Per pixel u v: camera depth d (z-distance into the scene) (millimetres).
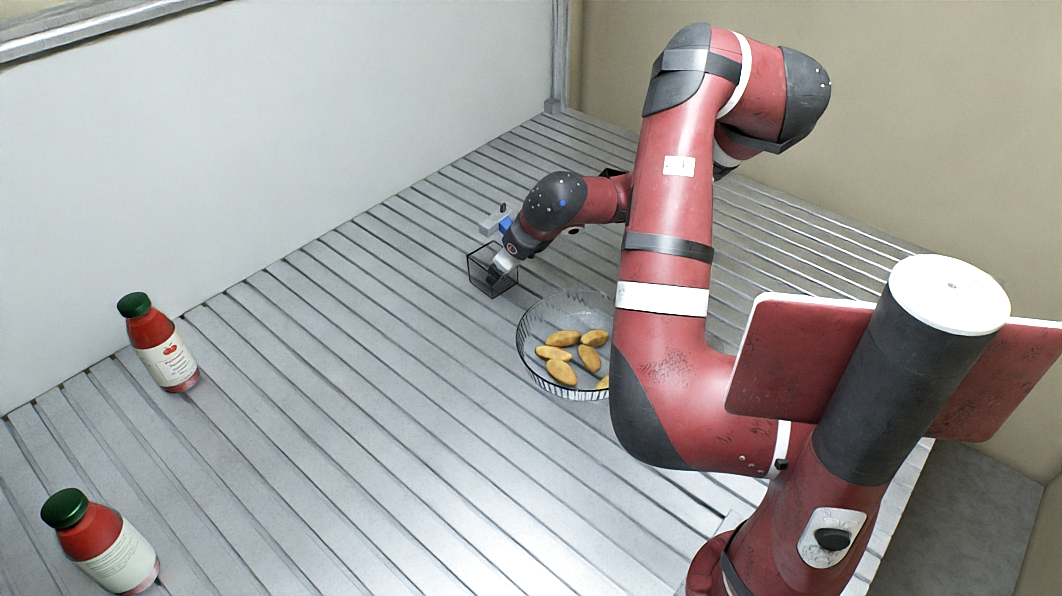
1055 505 1645
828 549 636
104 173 1067
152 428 1094
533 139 1831
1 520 965
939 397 486
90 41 967
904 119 1548
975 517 1740
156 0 985
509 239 1134
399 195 1622
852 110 1621
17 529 955
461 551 937
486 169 1722
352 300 1333
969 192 1535
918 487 1809
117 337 1213
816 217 1556
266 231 1372
